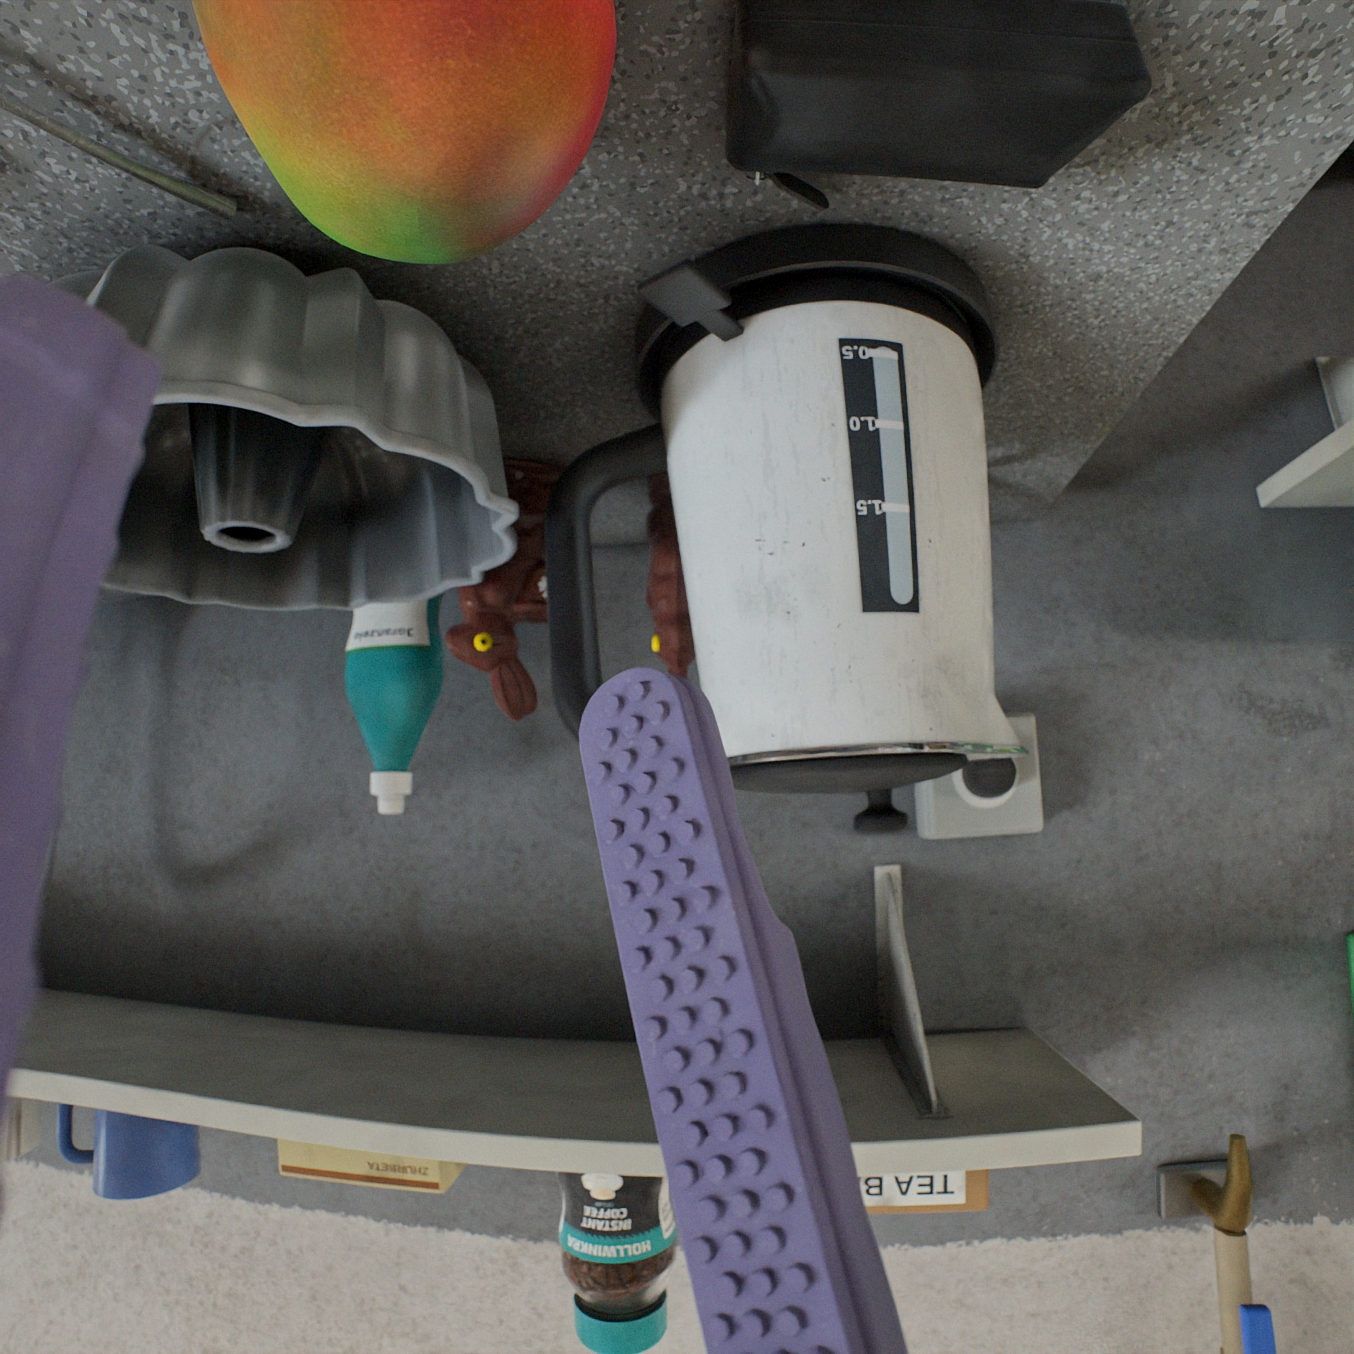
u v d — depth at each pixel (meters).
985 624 0.304
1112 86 0.173
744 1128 0.075
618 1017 0.584
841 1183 0.074
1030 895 0.559
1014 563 0.604
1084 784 0.567
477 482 0.298
